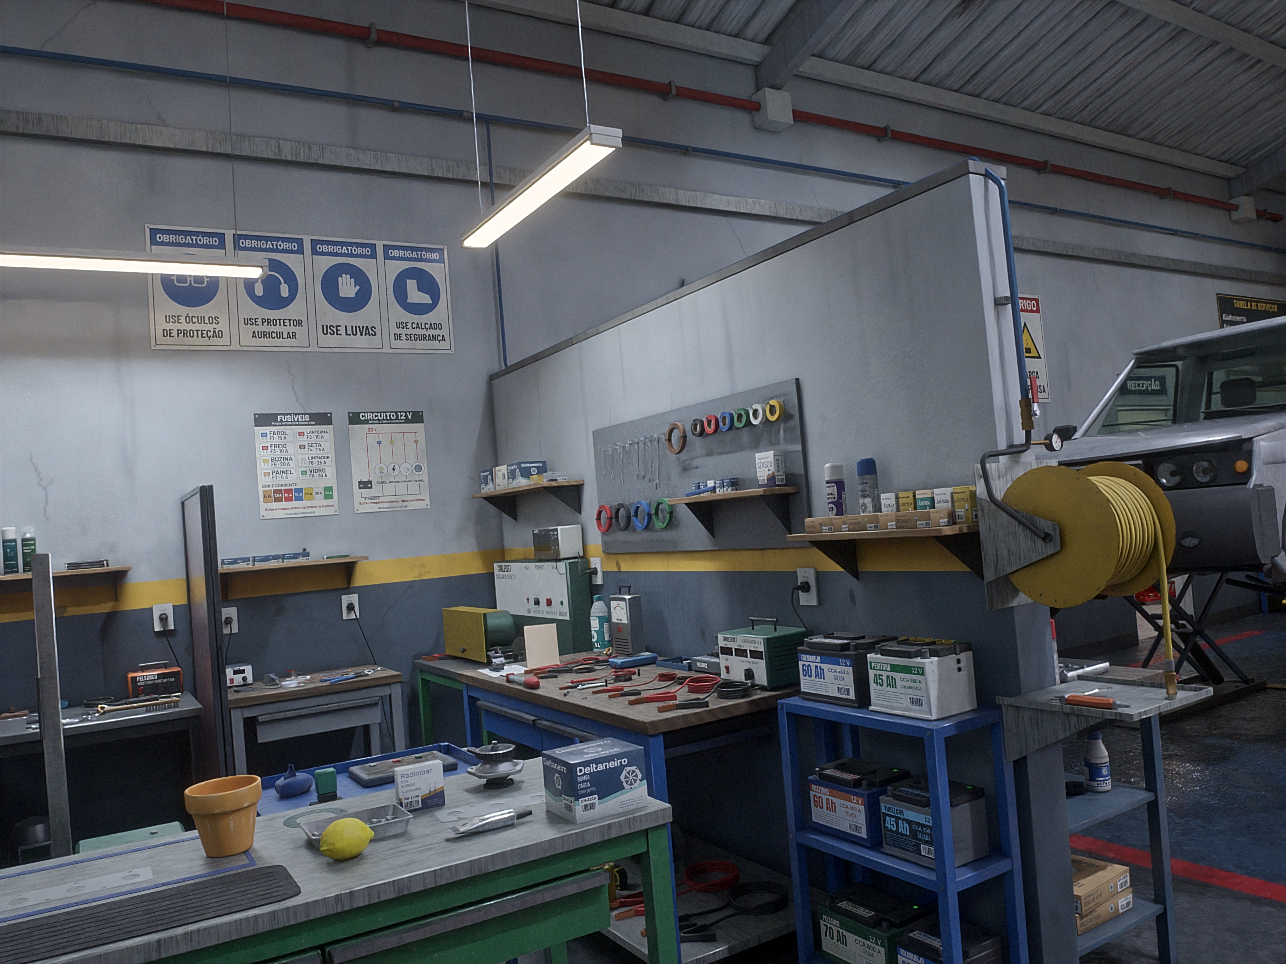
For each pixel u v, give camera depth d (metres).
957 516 2.499
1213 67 7.928
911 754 2.780
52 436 4.191
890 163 7.115
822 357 3.020
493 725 3.684
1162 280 8.944
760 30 6.327
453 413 5.183
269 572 4.629
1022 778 2.453
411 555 5.002
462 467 5.186
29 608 4.094
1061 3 6.730
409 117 5.178
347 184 4.973
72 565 4.054
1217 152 9.389
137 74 4.478
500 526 5.274
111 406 4.324
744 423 3.288
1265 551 3.754
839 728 3.039
